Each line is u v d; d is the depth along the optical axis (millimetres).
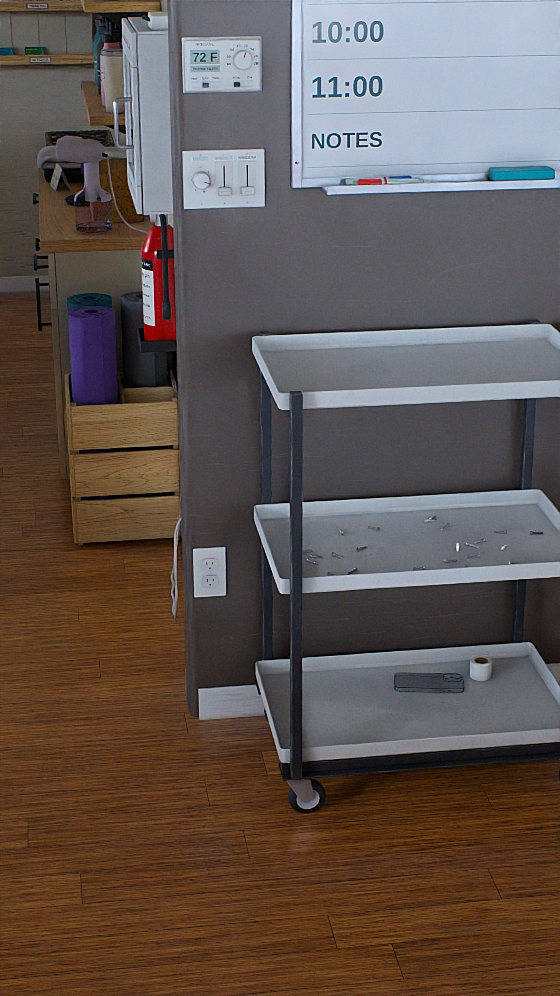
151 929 2904
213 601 3534
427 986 2752
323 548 3267
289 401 2922
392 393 2949
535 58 3198
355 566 3182
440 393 2963
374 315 3352
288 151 3204
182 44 3096
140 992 2740
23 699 3713
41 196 5177
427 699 3439
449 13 3143
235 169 3196
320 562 3201
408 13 3132
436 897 2991
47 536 4622
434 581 3100
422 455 3480
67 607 4176
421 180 3204
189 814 3258
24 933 2894
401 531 3349
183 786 3357
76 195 4616
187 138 3167
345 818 3241
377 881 3039
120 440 4451
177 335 3379
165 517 4552
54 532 4649
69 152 4560
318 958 2824
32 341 6538
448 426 3465
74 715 3642
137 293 4590
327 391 2931
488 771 3408
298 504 2980
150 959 2823
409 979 2769
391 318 3359
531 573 3124
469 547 3269
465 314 3379
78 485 4481
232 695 3613
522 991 2738
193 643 3566
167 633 4031
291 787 3219
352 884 3030
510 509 3462
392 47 3151
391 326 3366
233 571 3515
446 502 3469
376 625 3613
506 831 3195
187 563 3502
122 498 4519
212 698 3607
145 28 3407
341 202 3256
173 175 3248
